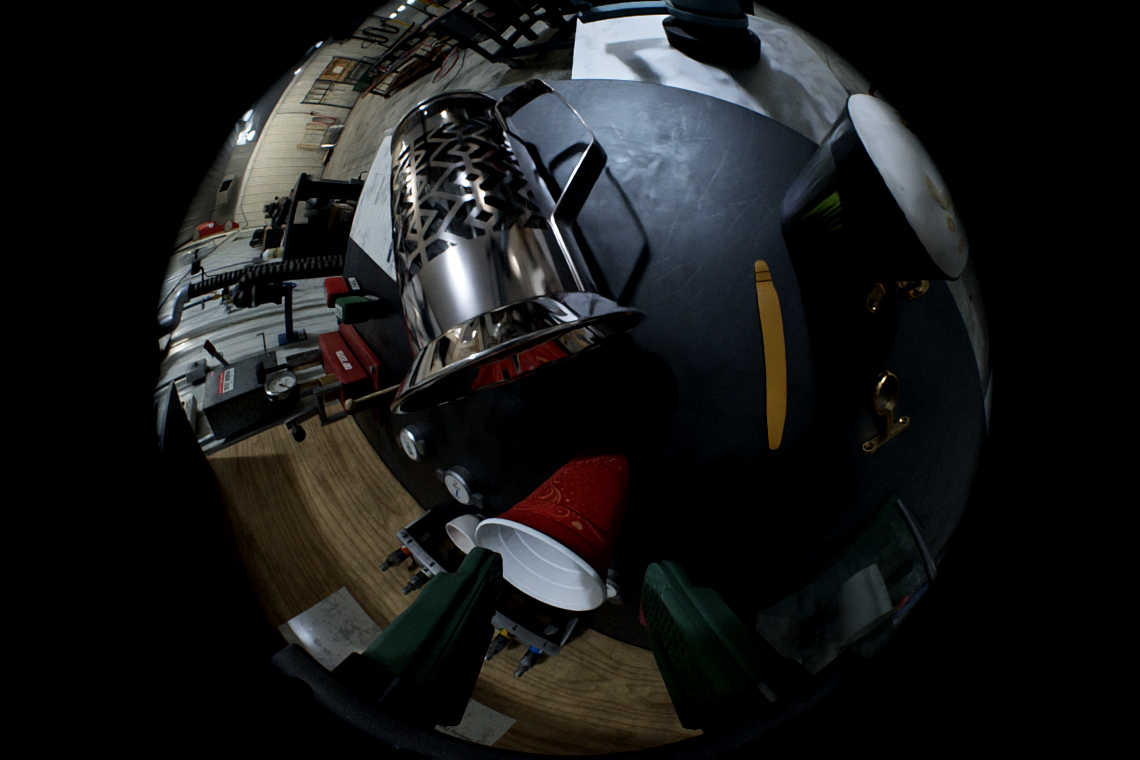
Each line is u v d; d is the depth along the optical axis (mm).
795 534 138
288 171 1933
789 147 80
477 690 135
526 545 146
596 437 199
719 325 143
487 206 84
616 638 286
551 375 203
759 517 153
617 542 218
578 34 158
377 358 329
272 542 137
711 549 177
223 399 166
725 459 158
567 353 188
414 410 120
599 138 137
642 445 184
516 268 85
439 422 289
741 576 168
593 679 199
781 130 76
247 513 124
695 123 105
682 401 164
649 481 188
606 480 152
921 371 60
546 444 222
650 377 170
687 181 125
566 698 155
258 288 351
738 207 116
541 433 221
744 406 146
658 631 52
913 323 61
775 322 123
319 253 1487
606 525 123
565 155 151
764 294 122
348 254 346
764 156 93
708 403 156
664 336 160
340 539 251
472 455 275
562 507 119
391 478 422
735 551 167
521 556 139
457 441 281
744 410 146
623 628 266
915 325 60
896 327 74
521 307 79
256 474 197
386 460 433
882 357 86
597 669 220
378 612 185
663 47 132
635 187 140
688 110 102
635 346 169
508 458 248
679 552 192
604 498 137
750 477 152
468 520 279
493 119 96
